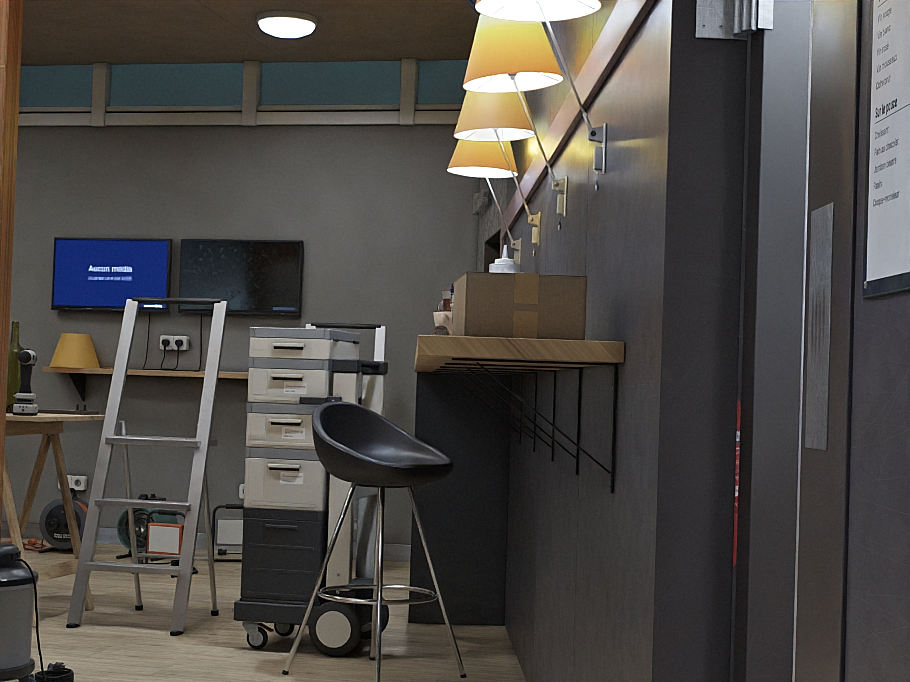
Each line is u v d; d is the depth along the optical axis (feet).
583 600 11.630
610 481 10.136
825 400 6.139
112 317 29.159
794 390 8.269
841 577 4.730
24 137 29.687
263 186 28.605
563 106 14.010
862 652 4.532
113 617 20.167
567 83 14.328
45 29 26.595
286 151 28.533
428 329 27.829
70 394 29.287
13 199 14.100
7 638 14.616
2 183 13.898
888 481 4.342
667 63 8.433
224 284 28.481
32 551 27.324
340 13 24.733
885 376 4.403
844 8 6.076
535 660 15.637
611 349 9.794
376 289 28.065
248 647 18.244
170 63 29.116
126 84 29.377
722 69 8.356
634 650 8.987
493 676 16.927
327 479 17.995
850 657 4.652
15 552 14.921
